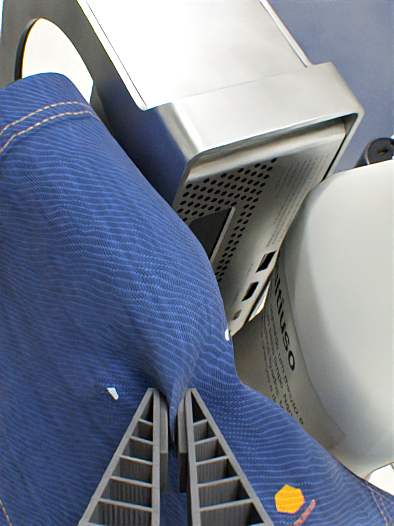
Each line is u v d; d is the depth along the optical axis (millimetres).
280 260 314
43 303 273
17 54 384
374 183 264
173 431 234
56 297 268
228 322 400
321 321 277
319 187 298
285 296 305
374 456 286
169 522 254
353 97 293
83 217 260
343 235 271
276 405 254
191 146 268
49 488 277
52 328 271
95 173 267
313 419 292
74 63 518
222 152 285
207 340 246
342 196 278
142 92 290
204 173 281
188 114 273
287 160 299
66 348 268
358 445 282
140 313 246
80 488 271
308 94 288
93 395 260
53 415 272
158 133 279
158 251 254
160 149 281
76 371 265
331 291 273
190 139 269
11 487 286
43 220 267
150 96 290
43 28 527
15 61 387
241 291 376
